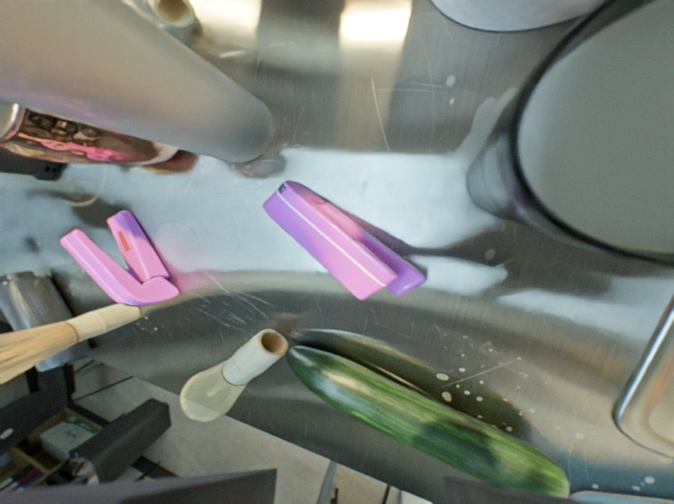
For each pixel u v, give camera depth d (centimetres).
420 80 14.2
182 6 17.7
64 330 22.0
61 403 142.2
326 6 15.0
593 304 13.6
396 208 16.1
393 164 15.6
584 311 13.8
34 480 181.5
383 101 15.0
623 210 5.9
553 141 6.1
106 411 230.3
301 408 22.6
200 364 26.3
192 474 201.4
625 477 14.8
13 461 206.9
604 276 13.2
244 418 25.7
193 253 23.3
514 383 15.8
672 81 5.3
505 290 14.9
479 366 16.4
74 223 28.9
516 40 12.4
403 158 15.3
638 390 13.4
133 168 23.7
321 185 17.5
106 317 25.0
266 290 21.2
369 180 16.3
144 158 18.4
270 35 16.6
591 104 5.8
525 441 16.4
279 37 16.4
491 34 12.7
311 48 15.8
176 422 193.6
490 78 13.1
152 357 29.1
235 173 19.8
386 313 17.8
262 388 23.8
